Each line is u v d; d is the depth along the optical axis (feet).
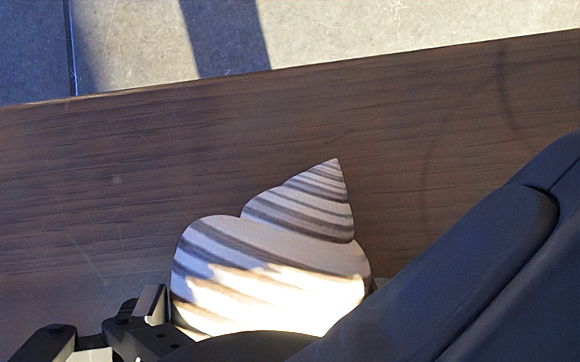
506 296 0.241
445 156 1.023
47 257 1.124
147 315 0.821
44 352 0.726
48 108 1.130
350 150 1.046
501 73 1.013
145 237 1.097
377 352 0.279
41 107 1.132
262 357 0.469
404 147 1.033
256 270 0.822
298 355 0.325
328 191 0.878
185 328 0.888
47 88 3.629
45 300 1.122
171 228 1.090
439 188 1.023
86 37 3.600
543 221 0.254
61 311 1.117
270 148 1.067
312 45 3.401
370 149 1.041
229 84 1.080
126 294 1.100
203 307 0.857
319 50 3.394
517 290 0.240
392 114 1.037
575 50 0.996
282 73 1.068
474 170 1.015
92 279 1.110
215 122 1.083
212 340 0.509
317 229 0.857
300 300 0.825
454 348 0.240
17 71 3.660
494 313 0.240
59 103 1.128
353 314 0.312
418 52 1.035
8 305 1.133
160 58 3.529
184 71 3.506
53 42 3.630
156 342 0.690
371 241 1.038
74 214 1.118
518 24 3.241
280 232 0.851
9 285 1.134
